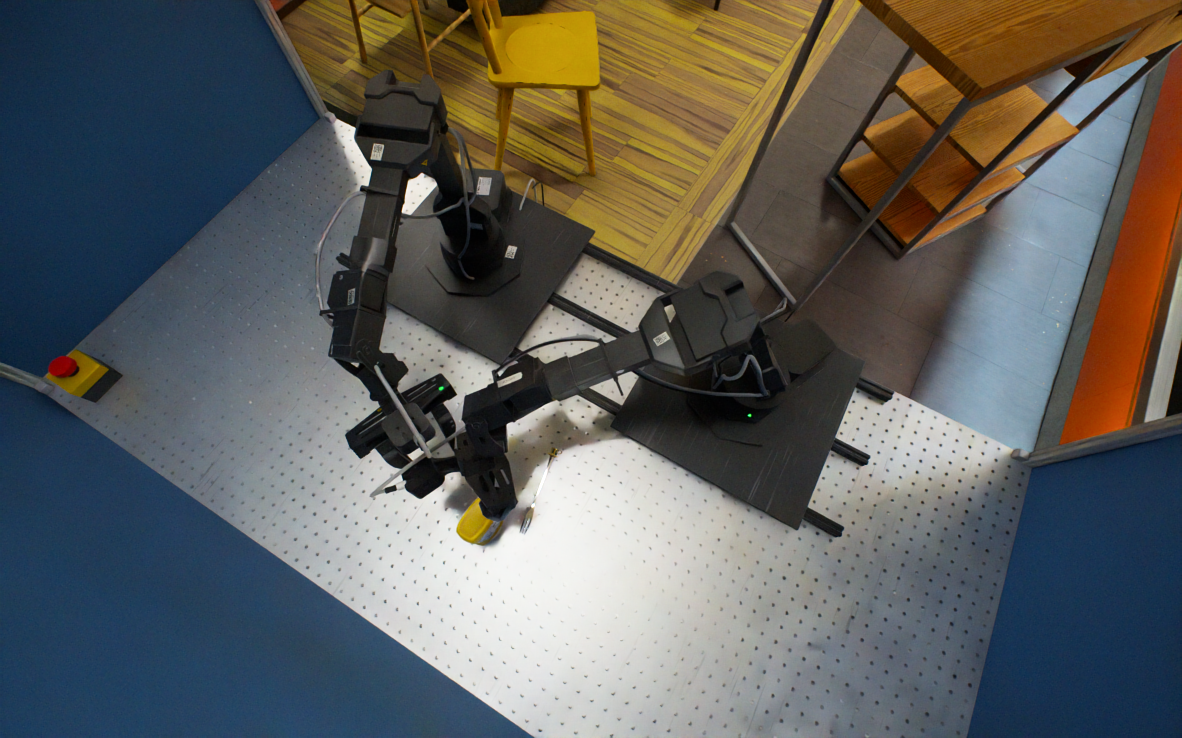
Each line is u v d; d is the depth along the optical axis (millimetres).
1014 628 799
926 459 944
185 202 1055
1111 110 2433
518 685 797
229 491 903
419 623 828
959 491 922
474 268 1003
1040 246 2127
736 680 805
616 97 2415
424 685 707
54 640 371
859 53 2557
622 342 607
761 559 873
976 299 2025
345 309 587
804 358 929
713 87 2450
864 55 2552
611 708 788
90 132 861
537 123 2345
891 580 864
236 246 1097
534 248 1076
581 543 879
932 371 1904
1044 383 1893
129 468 841
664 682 802
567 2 2671
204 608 546
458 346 1016
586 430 955
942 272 2071
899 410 979
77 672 355
